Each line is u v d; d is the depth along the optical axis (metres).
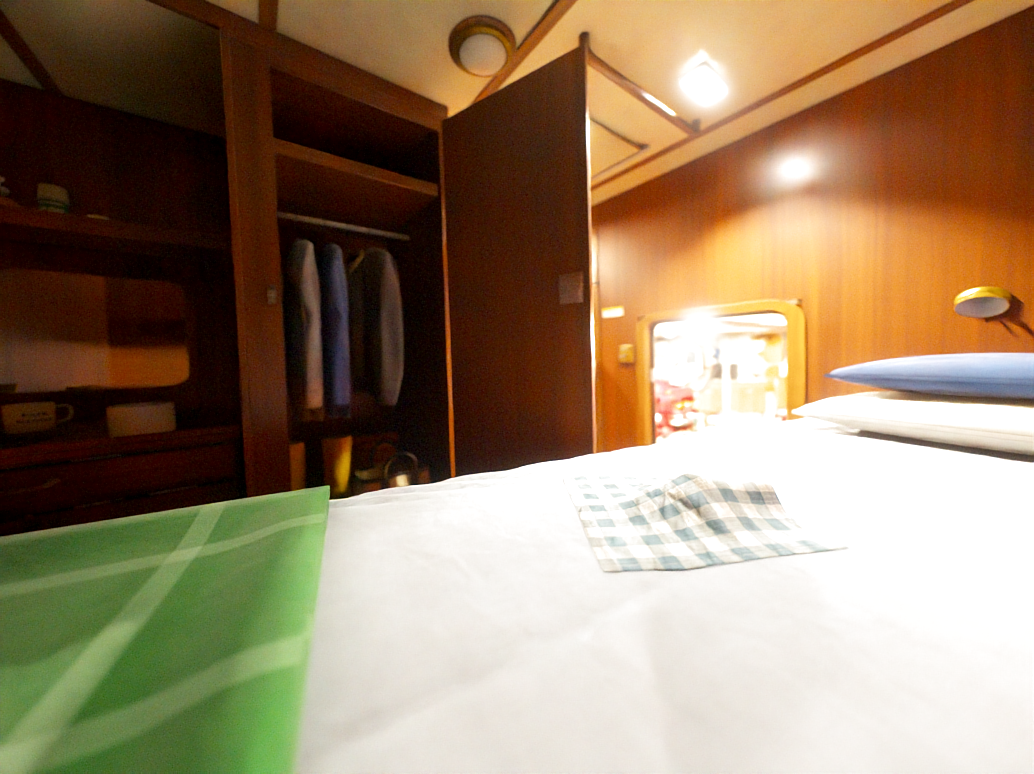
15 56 0.888
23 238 0.957
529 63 0.937
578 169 0.814
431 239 1.158
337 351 0.965
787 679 0.196
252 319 0.810
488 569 0.303
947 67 0.901
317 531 0.318
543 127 0.860
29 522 0.679
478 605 0.260
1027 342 0.825
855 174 1.046
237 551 0.302
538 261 0.885
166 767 0.139
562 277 0.836
